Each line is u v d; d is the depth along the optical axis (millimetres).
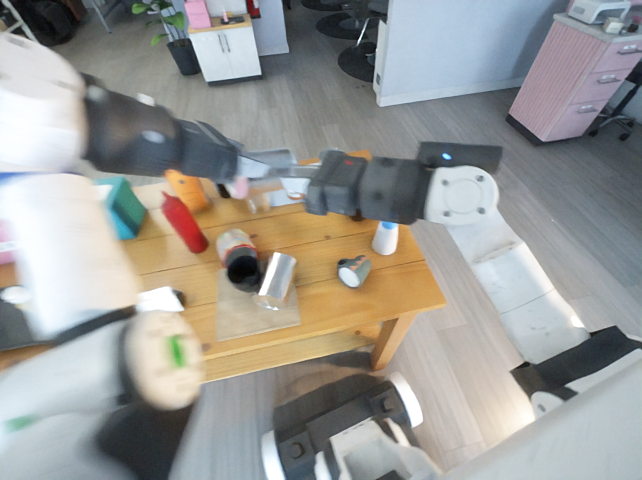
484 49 2477
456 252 1640
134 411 163
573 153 2149
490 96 2732
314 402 1202
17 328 643
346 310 641
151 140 301
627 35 1595
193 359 233
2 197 219
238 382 1263
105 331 197
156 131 306
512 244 336
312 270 710
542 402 284
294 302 658
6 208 219
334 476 541
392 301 650
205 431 1154
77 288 212
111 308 221
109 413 167
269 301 621
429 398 1193
